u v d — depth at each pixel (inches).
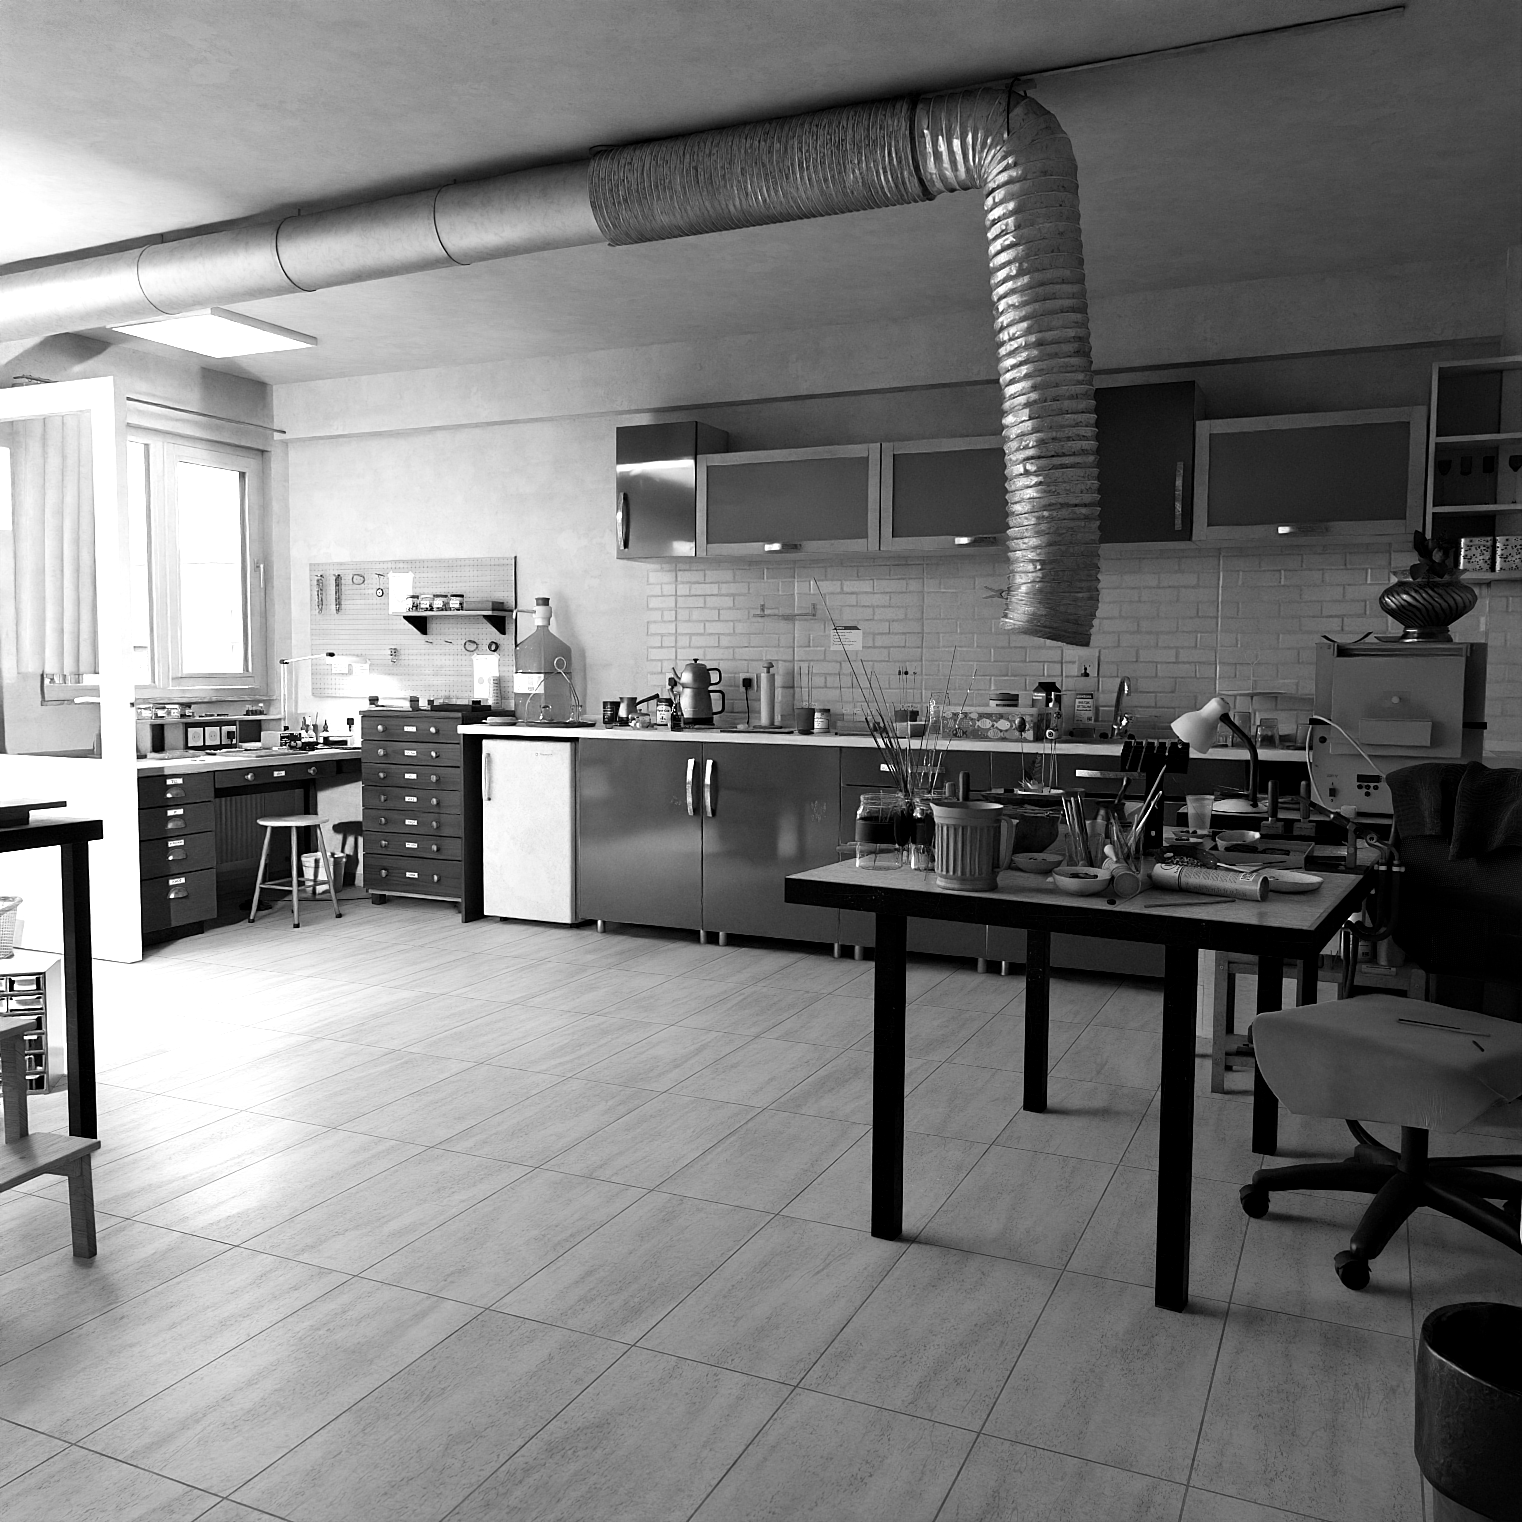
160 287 174.34
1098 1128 135.20
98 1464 77.76
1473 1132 134.90
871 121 130.67
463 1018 175.35
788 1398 85.11
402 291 204.98
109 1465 77.67
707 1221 112.00
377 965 205.66
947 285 199.72
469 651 261.00
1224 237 176.74
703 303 210.54
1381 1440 81.02
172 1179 120.40
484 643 260.85
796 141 133.85
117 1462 77.96
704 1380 87.18
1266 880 98.22
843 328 222.81
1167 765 120.05
